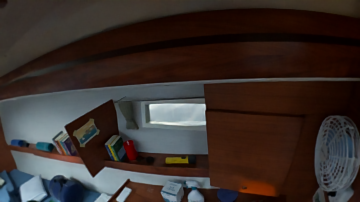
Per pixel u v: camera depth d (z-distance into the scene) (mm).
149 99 991
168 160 921
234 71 259
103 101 1079
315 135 409
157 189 1098
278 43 217
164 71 284
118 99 1055
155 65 281
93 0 243
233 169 592
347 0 158
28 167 1408
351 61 190
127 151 967
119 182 1216
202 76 281
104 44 285
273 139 468
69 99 1126
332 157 225
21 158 1401
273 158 494
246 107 485
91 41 293
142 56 276
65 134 1070
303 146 442
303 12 195
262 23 214
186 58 263
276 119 439
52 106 1169
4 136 1339
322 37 191
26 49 354
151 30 257
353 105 294
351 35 172
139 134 1057
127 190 1084
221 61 254
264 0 212
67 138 1028
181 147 1003
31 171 1407
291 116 415
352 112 298
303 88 381
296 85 388
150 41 264
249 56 239
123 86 336
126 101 946
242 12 221
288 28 205
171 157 993
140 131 1052
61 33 307
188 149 995
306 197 515
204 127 940
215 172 642
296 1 197
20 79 407
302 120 401
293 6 204
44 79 368
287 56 223
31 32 289
